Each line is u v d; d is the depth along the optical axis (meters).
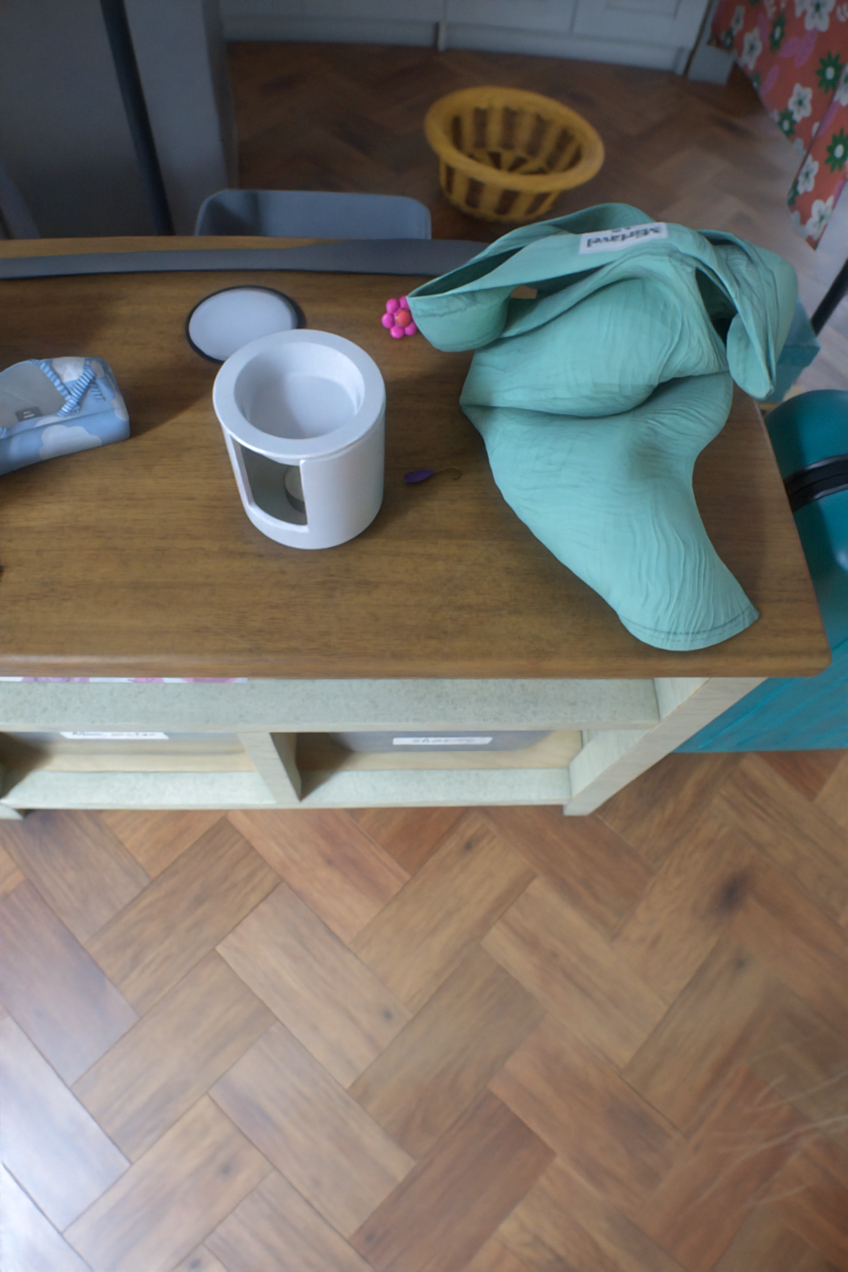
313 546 0.448
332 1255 0.730
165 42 0.982
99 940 0.853
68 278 0.554
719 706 0.572
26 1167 0.737
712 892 0.936
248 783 0.853
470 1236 0.749
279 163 1.526
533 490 0.437
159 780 0.846
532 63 1.814
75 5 0.903
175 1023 0.821
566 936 0.900
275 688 0.591
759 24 0.743
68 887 0.875
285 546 0.463
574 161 1.494
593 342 0.412
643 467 0.426
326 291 0.566
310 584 0.453
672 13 1.705
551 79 1.782
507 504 0.491
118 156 1.129
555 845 0.947
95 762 0.849
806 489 0.577
